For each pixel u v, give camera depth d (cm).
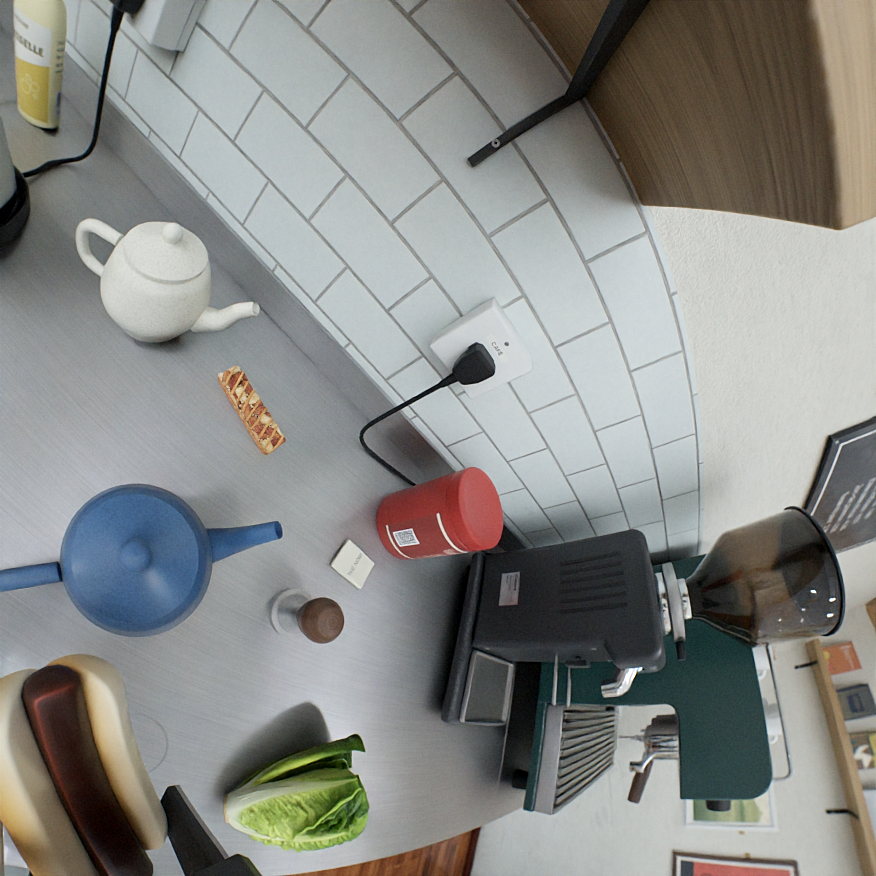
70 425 15.6
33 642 9.0
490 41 12.0
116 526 11.7
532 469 48.0
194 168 22.1
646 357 29.9
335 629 22.6
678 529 50.4
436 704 37.3
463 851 98.0
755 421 30.5
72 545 9.6
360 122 18.9
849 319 16.1
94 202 17.2
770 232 15.7
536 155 18.9
